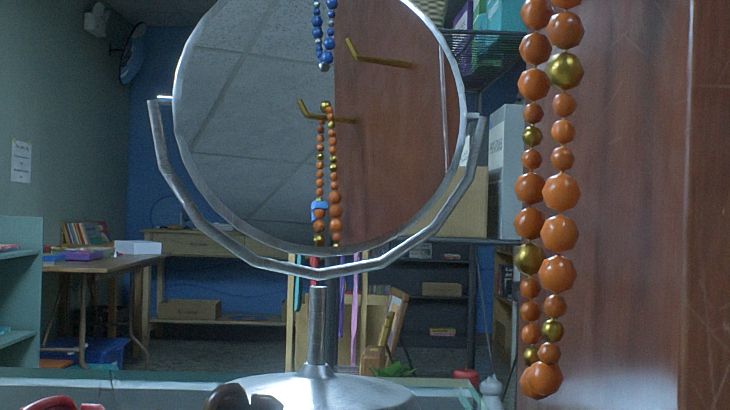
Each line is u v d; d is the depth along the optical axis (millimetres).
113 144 6539
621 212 335
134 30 6191
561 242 301
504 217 1829
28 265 3742
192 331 6971
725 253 271
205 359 6027
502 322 6663
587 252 381
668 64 290
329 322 1752
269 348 6570
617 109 344
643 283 308
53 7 5152
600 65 369
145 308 6401
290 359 3743
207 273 6977
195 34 583
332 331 1754
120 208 6793
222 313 6979
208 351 6357
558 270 302
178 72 578
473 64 2305
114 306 5372
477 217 1846
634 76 324
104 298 6418
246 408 390
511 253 6048
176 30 6976
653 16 305
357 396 565
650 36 308
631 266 321
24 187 4776
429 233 609
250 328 6980
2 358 3740
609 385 344
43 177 5068
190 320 6497
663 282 288
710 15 271
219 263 6979
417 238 608
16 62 4611
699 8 271
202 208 6977
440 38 616
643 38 315
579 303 391
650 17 309
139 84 6970
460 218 1847
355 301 3636
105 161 6339
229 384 370
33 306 3743
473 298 2677
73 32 5532
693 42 272
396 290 2544
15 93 4610
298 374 593
